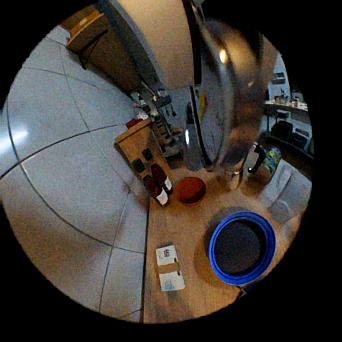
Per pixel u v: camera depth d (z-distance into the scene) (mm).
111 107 377
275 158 89
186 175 385
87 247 69
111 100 401
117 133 359
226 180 208
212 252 92
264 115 1225
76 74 143
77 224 81
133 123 293
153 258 141
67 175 104
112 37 137
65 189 90
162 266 107
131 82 747
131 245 157
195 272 71
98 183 174
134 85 851
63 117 112
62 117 110
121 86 723
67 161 112
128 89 878
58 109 97
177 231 193
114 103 431
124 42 575
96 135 222
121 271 78
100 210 144
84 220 98
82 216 98
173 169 479
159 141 902
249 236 64
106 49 200
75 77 141
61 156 100
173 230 202
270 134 594
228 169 189
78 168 134
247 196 144
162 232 210
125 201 242
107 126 297
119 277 62
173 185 374
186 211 238
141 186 387
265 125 984
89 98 217
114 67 392
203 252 108
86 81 203
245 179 186
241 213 116
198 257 103
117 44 201
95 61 240
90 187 147
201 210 213
